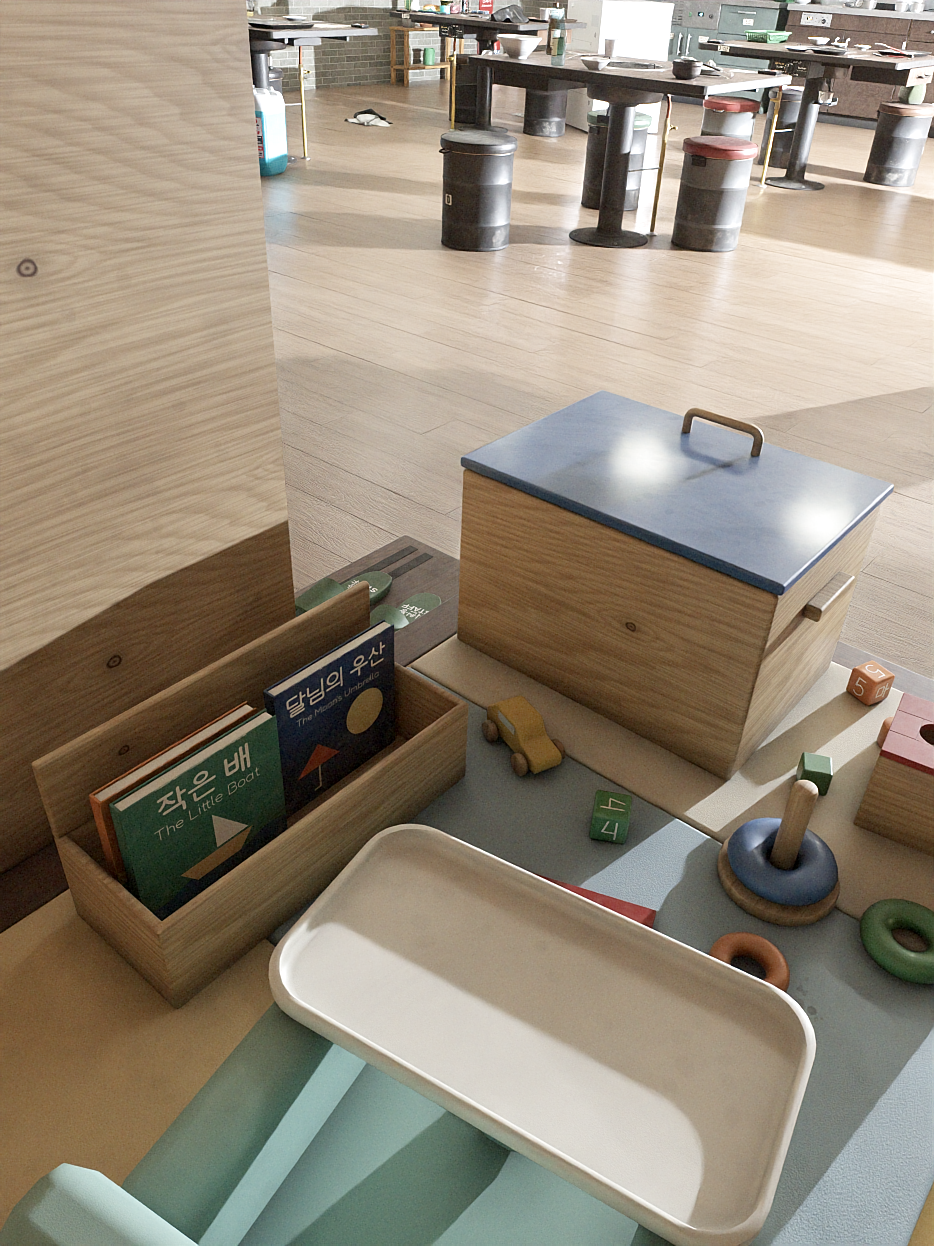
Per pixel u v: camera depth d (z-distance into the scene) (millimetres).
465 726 1059
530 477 1133
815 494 1129
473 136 4101
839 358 3322
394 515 2268
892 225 5114
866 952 933
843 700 1253
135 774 840
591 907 728
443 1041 647
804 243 4690
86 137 768
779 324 3609
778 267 4293
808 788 923
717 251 4465
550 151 6560
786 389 3057
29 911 955
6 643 894
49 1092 786
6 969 877
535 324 3484
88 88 755
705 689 1079
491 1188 693
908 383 3149
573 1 7156
